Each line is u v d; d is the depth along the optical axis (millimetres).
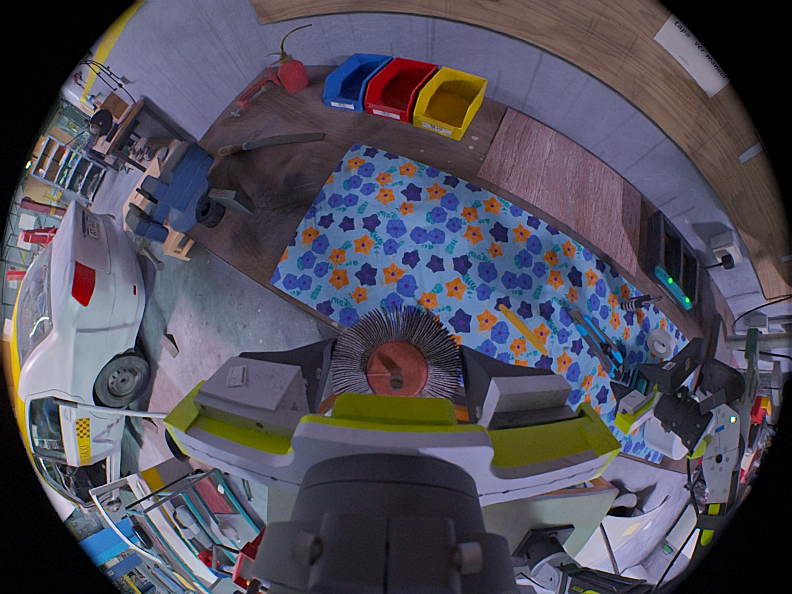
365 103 417
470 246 402
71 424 471
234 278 1404
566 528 319
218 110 881
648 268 349
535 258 392
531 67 299
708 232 269
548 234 394
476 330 388
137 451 1353
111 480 870
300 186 441
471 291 395
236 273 1406
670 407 169
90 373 704
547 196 400
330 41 398
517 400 88
